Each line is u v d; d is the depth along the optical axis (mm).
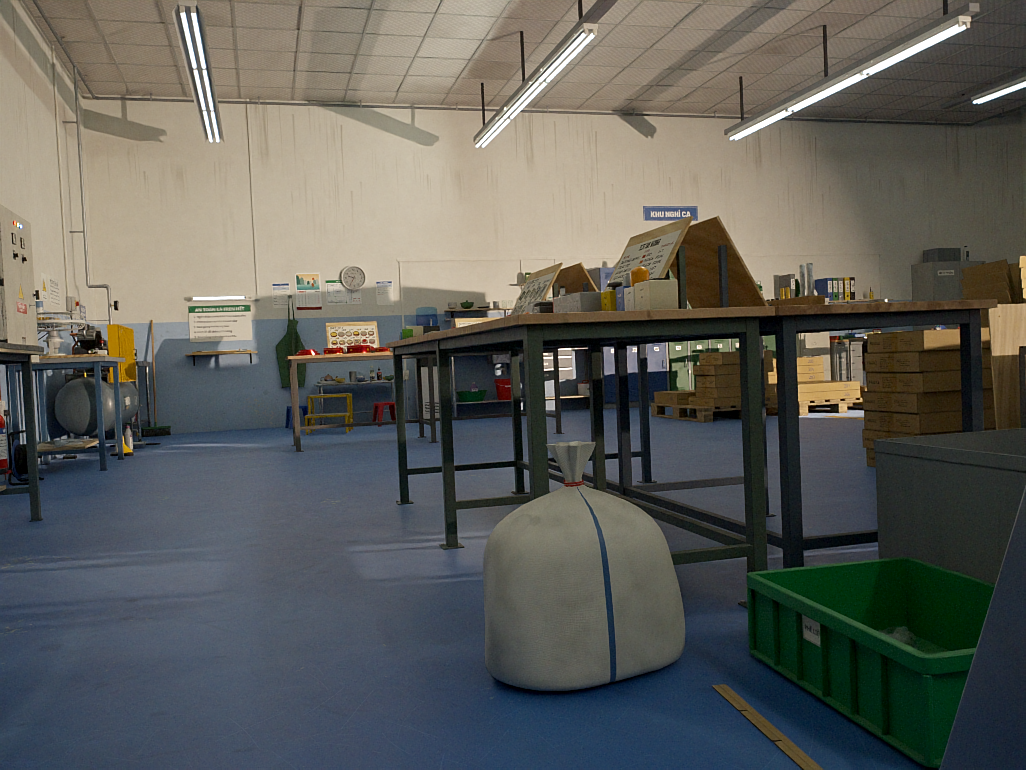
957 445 2289
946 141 13175
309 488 5158
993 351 3998
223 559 3310
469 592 2680
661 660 1910
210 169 10478
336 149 10855
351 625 2394
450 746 1613
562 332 2217
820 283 12510
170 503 4809
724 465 5349
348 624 2404
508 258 11435
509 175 11433
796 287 12418
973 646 1874
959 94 11766
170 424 10422
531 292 4061
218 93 10316
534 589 1816
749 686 1835
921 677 1430
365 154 10948
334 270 10879
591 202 11734
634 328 2267
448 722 1721
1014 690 522
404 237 11095
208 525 4062
